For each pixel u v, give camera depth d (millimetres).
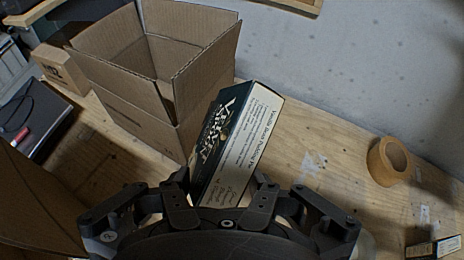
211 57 216
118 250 59
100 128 382
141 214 114
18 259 170
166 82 456
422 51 212
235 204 149
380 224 267
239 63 459
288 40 354
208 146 167
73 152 345
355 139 379
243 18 361
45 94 375
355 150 363
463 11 111
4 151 146
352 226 69
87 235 65
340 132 389
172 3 277
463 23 123
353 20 257
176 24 306
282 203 117
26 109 346
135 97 212
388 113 345
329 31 297
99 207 82
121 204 89
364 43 275
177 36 326
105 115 403
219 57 238
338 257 68
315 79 392
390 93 311
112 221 77
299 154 359
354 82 345
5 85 904
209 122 200
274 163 348
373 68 299
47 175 254
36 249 61
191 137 280
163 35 339
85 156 342
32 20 204
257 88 145
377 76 305
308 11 280
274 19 333
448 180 297
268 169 341
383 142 319
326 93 403
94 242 66
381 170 298
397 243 238
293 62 388
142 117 259
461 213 233
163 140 284
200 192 141
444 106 239
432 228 237
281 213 117
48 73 434
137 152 354
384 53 264
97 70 210
